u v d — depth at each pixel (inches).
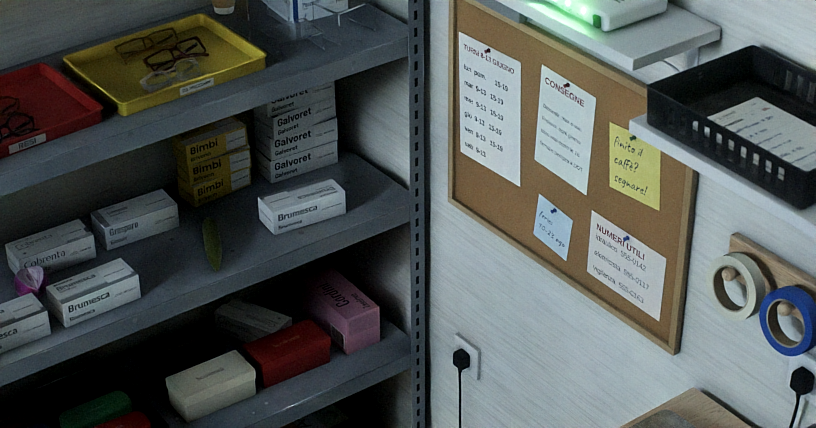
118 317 119.06
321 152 137.09
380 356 140.49
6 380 114.54
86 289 118.42
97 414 130.60
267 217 128.80
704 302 108.24
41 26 121.36
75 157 109.80
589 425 125.14
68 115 113.47
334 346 141.83
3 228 127.44
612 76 107.30
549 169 117.46
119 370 139.02
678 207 106.61
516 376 131.81
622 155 109.72
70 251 124.42
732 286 105.22
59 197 129.57
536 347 127.80
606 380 121.14
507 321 130.13
